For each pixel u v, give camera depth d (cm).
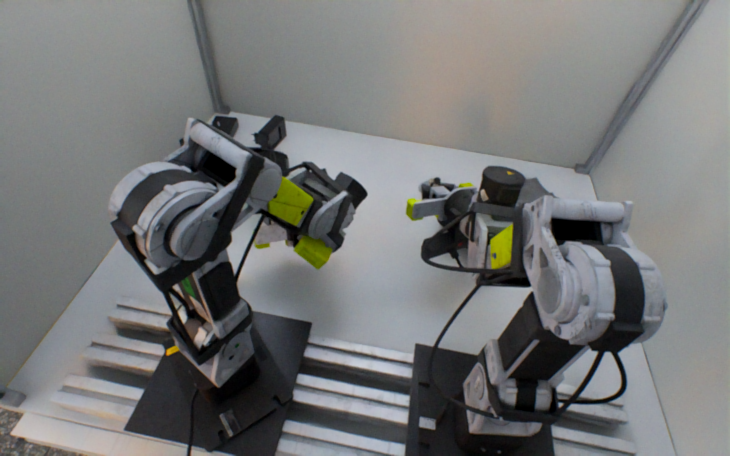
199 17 89.0
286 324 63.9
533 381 43.0
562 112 92.3
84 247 69.8
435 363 61.4
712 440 54.1
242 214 36.9
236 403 54.8
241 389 56.0
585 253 30.3
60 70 58.8
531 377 42.6
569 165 102.7
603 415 58.7
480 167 100.7
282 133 100.5
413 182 95.2
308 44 90.9
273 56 94.7
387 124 103.2
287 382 58.0
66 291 67.6
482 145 102.8
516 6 77.8
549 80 87.4
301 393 57.7
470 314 72.8
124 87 72.5
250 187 34.8
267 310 70.4
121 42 69.8
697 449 56.2
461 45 85.1
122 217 31.4
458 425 53.1
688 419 58.6
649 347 69.3
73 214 66.1
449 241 66.3
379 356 62.3
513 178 52.8
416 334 69.4
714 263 59.0
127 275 73.1
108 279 72.3
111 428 56.6
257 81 100.5
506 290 76.8
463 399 52.1
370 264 78.6
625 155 87.4
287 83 99.4
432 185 70.2
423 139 104.7
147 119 80.6
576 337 30.3
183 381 56.2
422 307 73.0
